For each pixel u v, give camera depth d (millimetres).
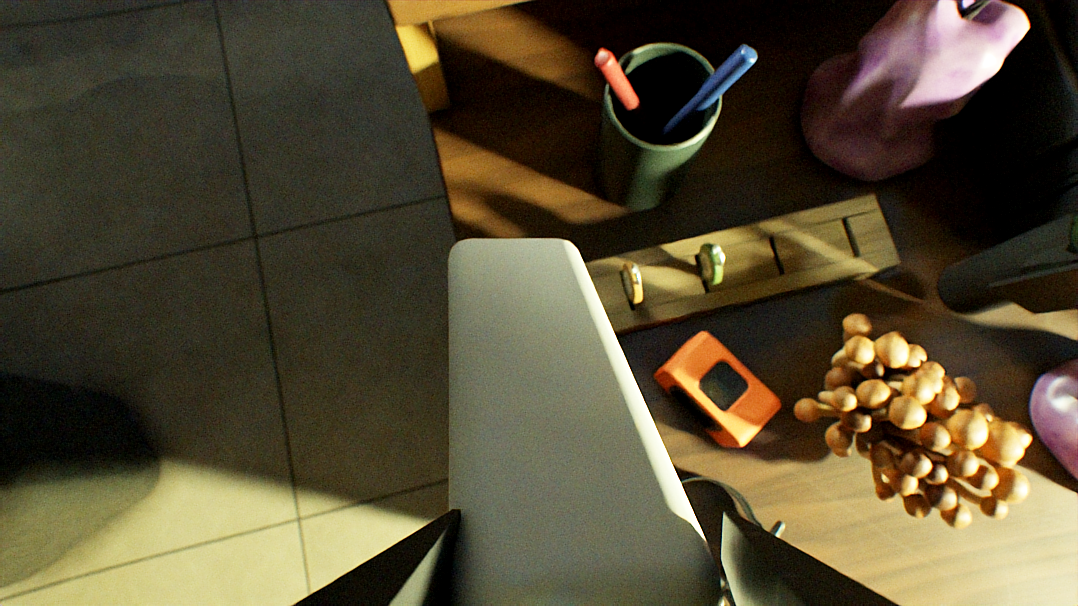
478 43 482
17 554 1101
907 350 351
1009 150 421
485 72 477
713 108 372
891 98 386
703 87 362
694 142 363
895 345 349
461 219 454
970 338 435
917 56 361
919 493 375
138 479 1227
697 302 418
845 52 478
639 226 452
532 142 466
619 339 436
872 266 423
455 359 173
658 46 374
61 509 1054
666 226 452
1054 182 396
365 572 100
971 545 409
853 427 348
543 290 204
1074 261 322
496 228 453
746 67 335
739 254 425
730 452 420
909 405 331
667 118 444
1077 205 385
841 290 442
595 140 466
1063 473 417
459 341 178
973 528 411
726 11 486
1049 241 346
